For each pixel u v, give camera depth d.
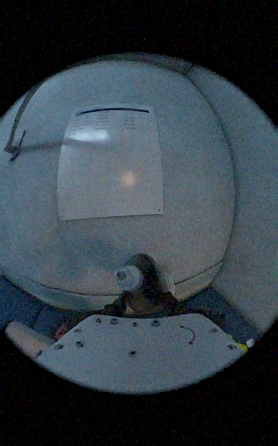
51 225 0.199
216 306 0.250
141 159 0.199
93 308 0.308
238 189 0.270
